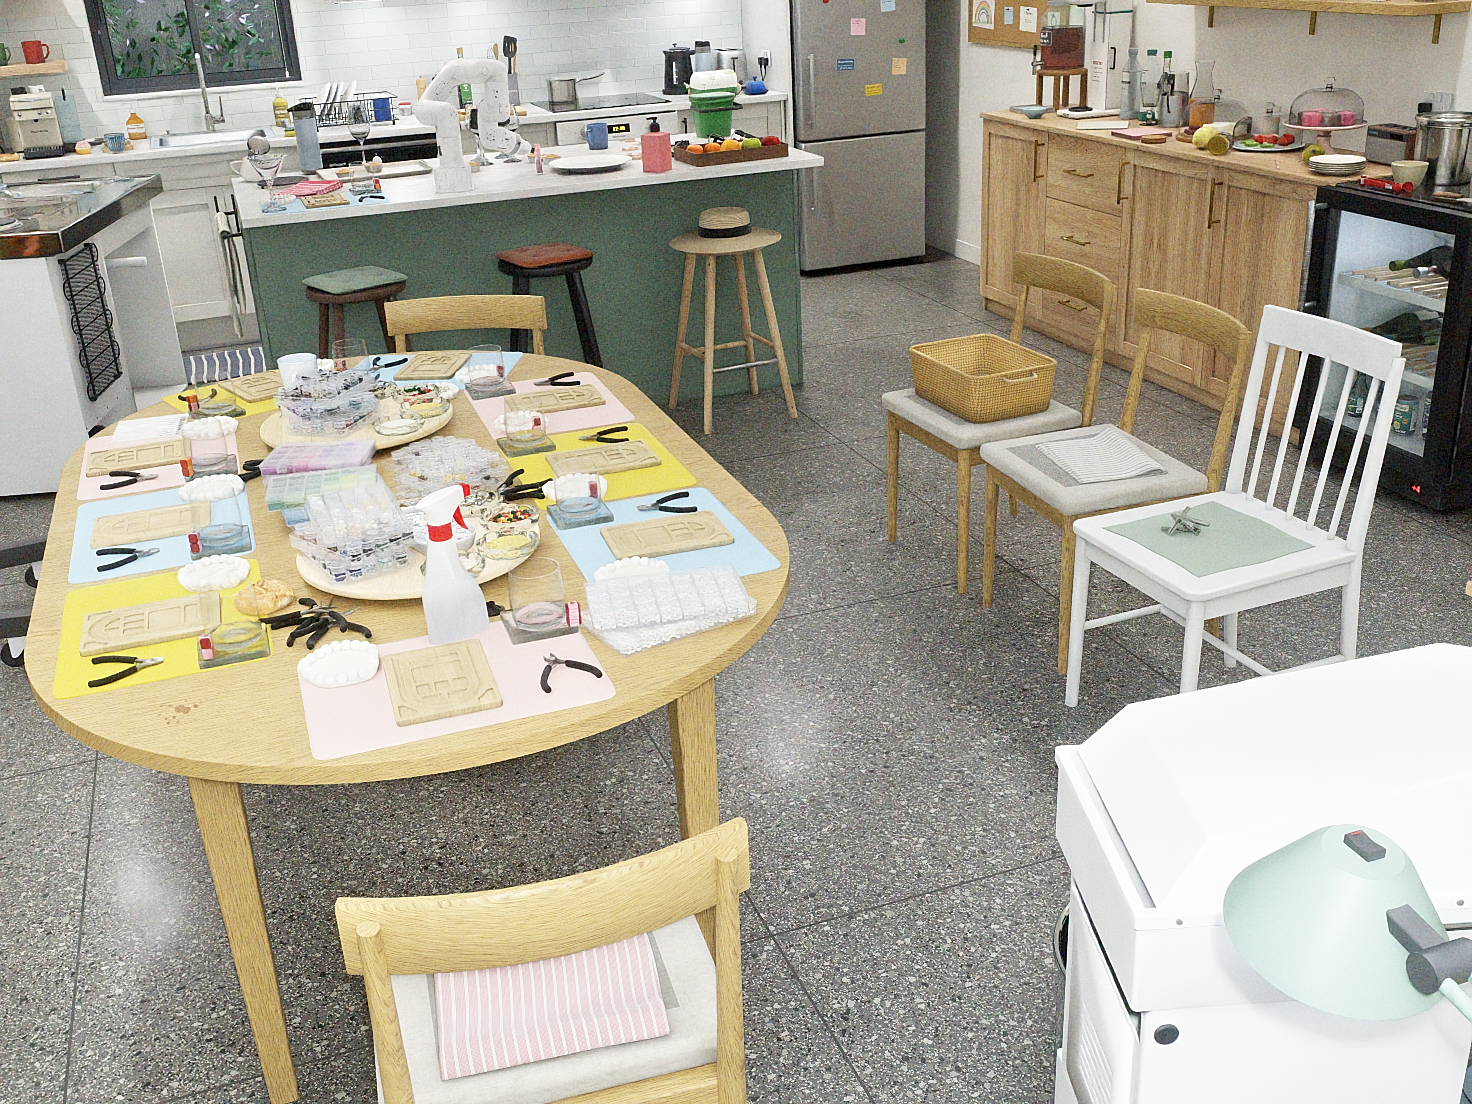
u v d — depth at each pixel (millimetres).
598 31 7298
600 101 7141
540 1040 1731
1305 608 3724
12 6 6416
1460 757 1442
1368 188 4277
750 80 7174
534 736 1859
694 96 5713
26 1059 2429
